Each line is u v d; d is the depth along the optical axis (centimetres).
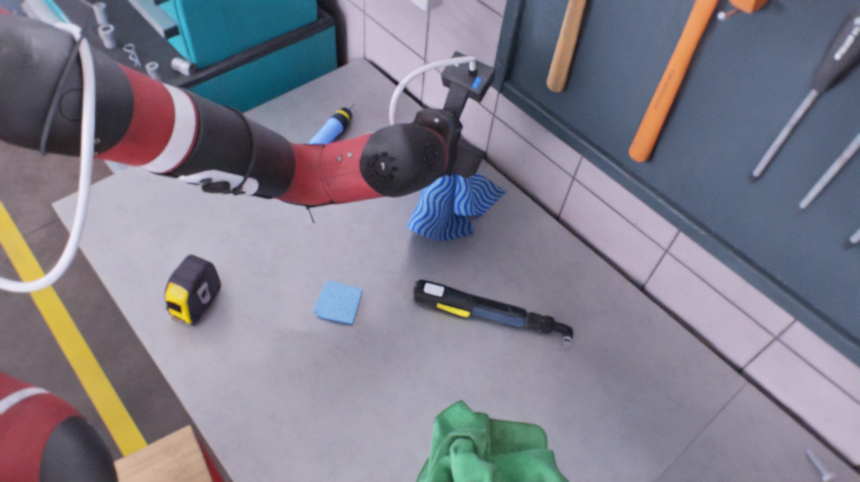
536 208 119.9
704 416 97.0
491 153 127.2
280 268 108.7
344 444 91.4
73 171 233.0
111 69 54.7
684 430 95.5
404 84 83.2
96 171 233.6
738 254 89.5
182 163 64.1
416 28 125.7
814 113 72.2
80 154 55.8
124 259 108.0
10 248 211.5
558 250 114.3
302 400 94.9
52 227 217.6
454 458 86.8
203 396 94.4
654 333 105.2
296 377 97.0
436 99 132.8
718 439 94.9
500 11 105.2
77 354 190.4
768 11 70.5
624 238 109.5
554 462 91.1
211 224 113.4
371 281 108.1
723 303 99.4
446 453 89.5
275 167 75.9
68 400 182.0
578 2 86.8
